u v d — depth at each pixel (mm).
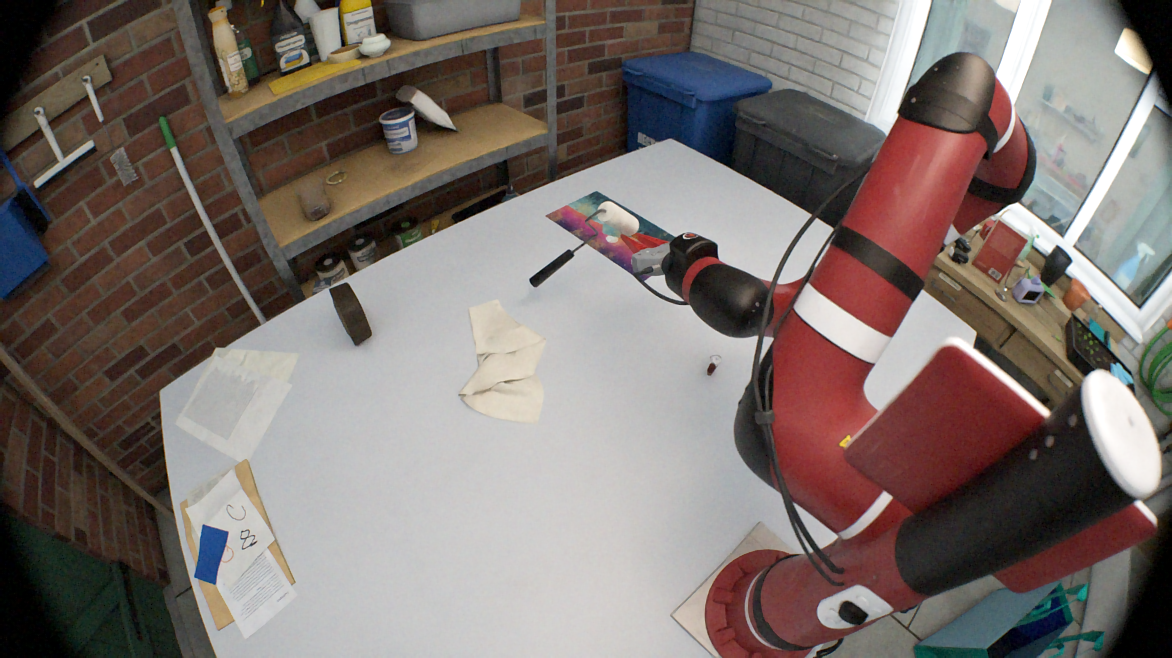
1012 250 974
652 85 1624
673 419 815
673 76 1563
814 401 379
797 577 427
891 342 954
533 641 547
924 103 299
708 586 599
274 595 535
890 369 897
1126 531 122
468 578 608
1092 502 113
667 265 685
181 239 969
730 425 807
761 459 414
